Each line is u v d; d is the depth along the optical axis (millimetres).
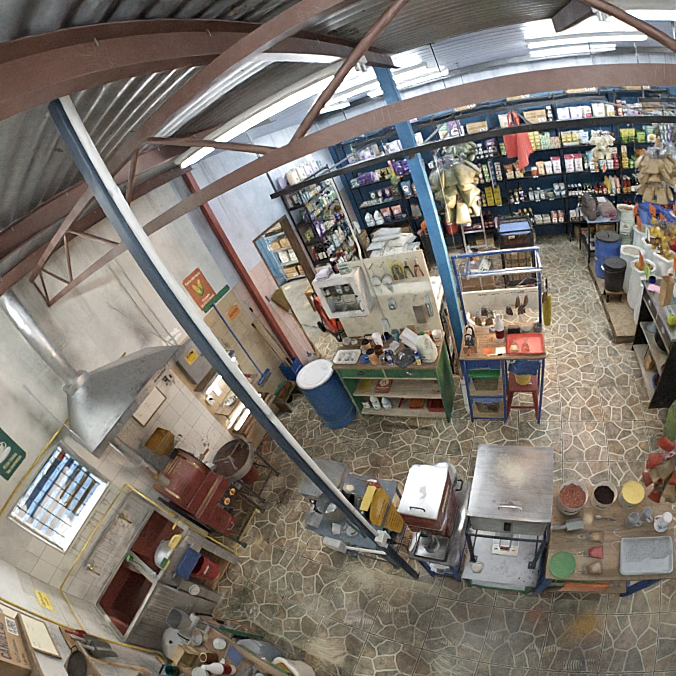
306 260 5201
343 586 2408
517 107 2986
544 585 1505
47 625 1120
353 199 6502
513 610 1754
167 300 682
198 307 3433
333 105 3742
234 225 3887
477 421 3209
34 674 494
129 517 2518
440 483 1500
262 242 8202
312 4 389
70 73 289
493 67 3767
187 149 1617
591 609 1473
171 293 674
